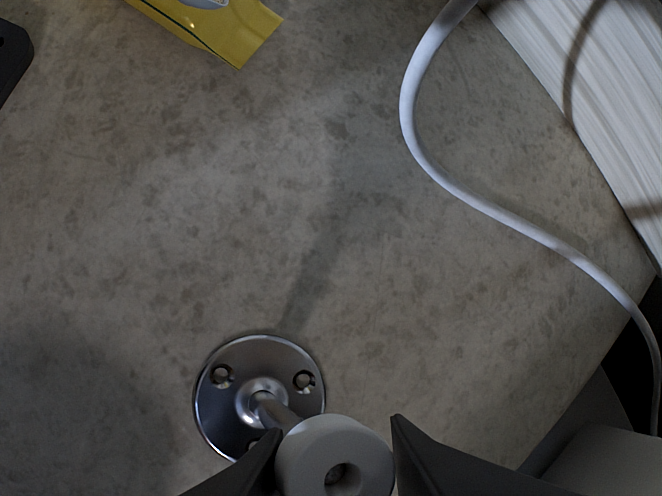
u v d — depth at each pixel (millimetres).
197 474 207
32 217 199
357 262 221
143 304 206
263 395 197
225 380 210
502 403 231
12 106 198
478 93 234
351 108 223
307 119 219
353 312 220
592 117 224
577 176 243
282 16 219
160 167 208
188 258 209
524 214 236
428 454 104
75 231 202
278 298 215
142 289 206
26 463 196
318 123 220
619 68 187
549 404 236
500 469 88
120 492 202
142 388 205
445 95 231
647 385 376
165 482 205
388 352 222
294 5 220
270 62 217
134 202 206
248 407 206
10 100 198
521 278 235
